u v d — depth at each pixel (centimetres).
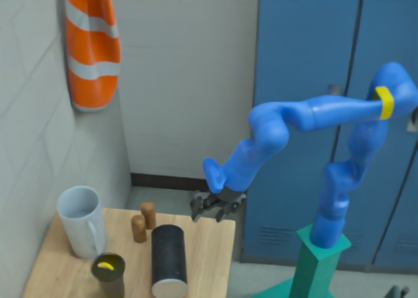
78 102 170.3
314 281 171.0
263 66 158.7
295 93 164.0
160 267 138.2
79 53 155.9
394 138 169.9
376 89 103.1
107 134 222.3
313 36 147.7
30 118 142.7
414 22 136.7
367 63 150.7
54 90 158.2
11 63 126.5
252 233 219.1
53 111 159.4
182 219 162.6
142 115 240.7
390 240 209.1
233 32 201.3
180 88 226.0
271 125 100.6
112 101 224.8
